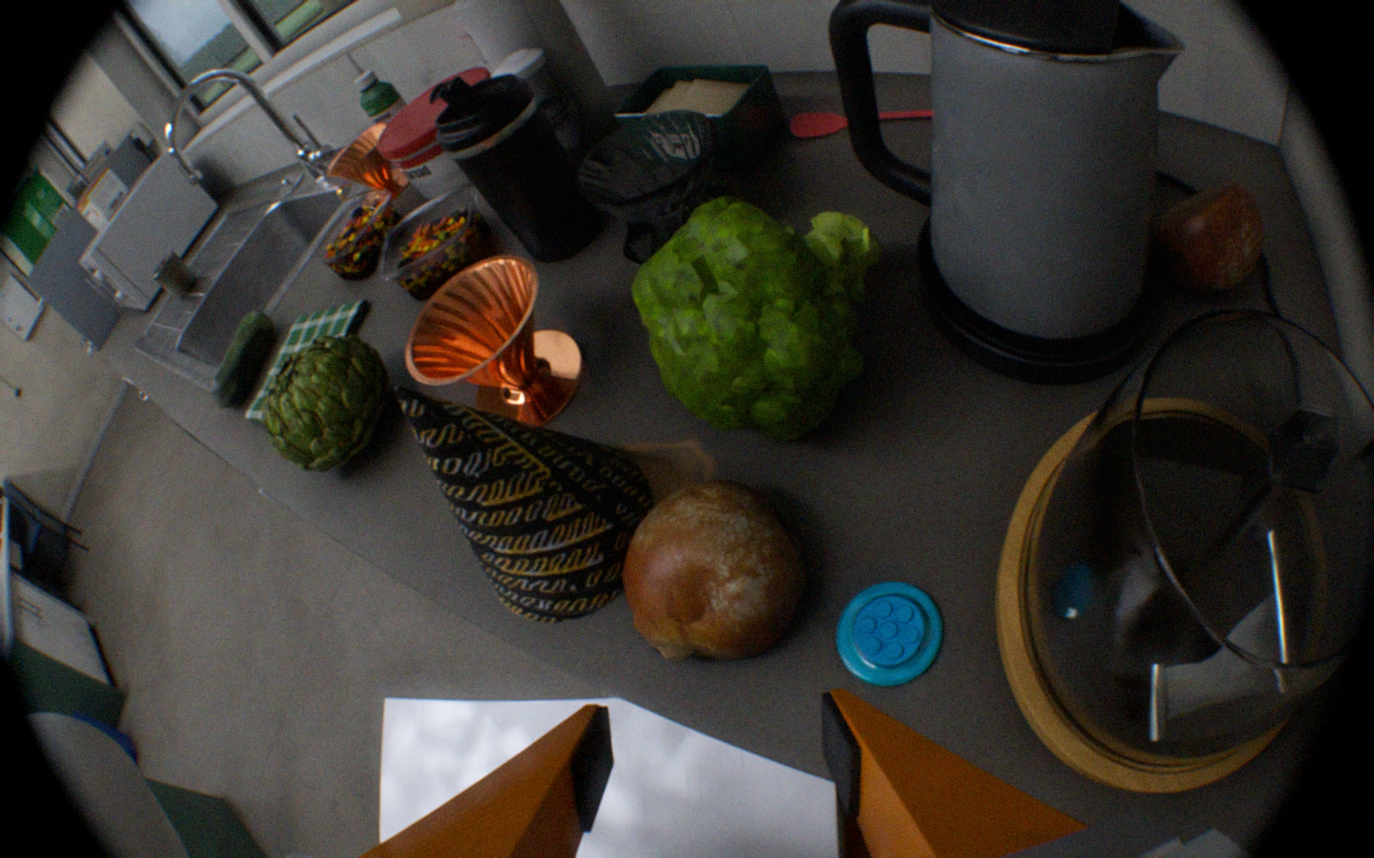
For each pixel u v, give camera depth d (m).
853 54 0.325
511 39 0.543
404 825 0.434
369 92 0.772
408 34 0.751
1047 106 0.225
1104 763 0.226
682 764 0.399
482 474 0.327
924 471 0.363
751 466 0.405
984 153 0.272
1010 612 0.284
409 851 0.063
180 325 1.027
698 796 0.384
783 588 0.319
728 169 0.554
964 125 0.271
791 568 0.327
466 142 0.451
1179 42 0.183
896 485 0.365
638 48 0.674
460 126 0.447
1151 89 0.208
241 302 1.089
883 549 0.349
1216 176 0.374
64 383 3.101
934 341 0.402
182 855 0.143
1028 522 0.305
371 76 0.758
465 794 0.083
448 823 0.072
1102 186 0.247
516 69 0.518
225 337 1.072
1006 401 0.364
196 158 1.346
